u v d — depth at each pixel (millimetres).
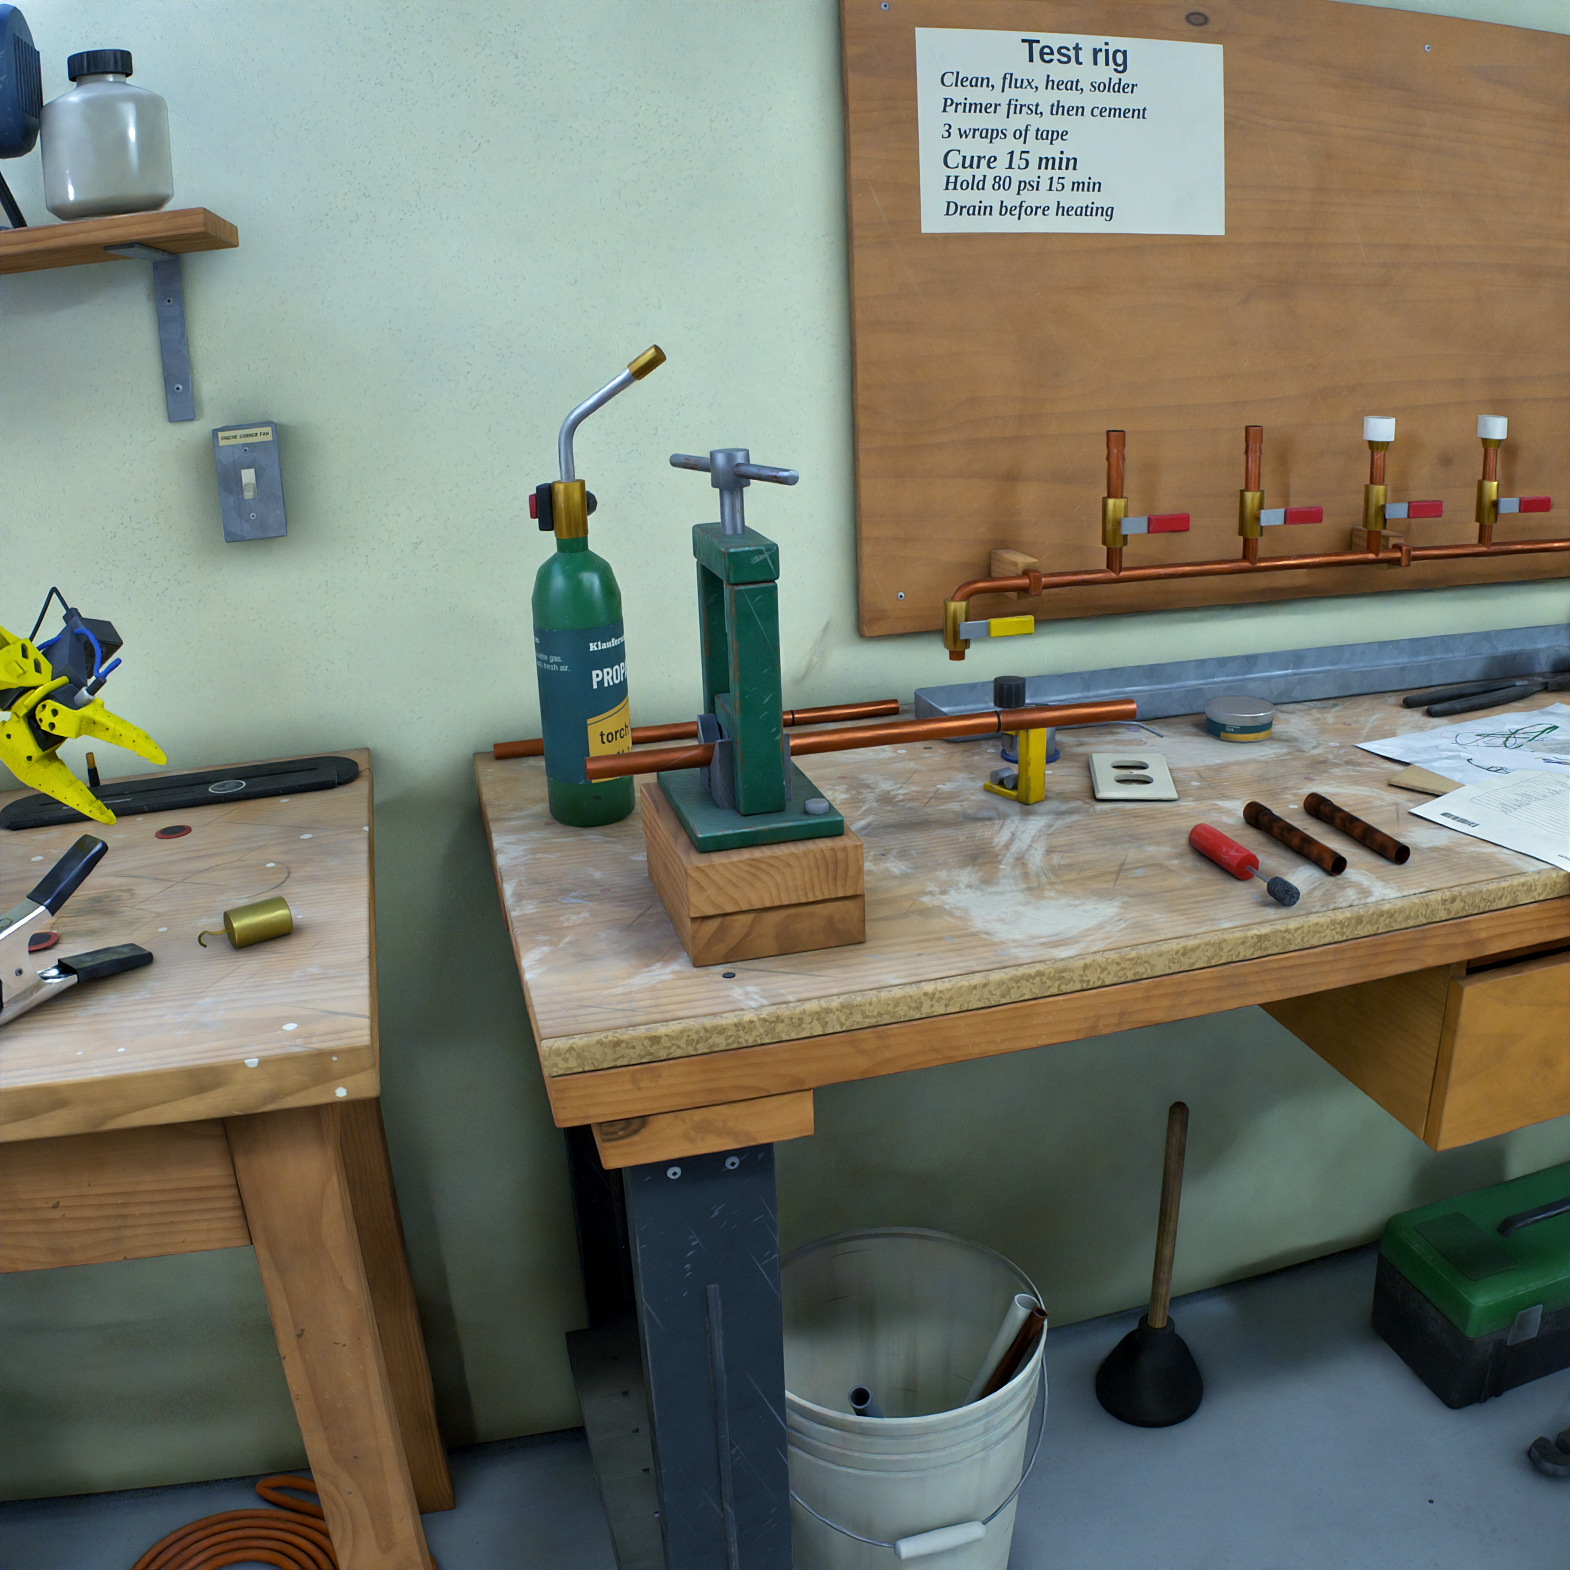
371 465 1345
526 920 1062
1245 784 1273
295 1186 911
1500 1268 1643
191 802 1265
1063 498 1505
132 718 1358
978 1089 1730
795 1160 1697
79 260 1135
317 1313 943
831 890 979
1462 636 1649
